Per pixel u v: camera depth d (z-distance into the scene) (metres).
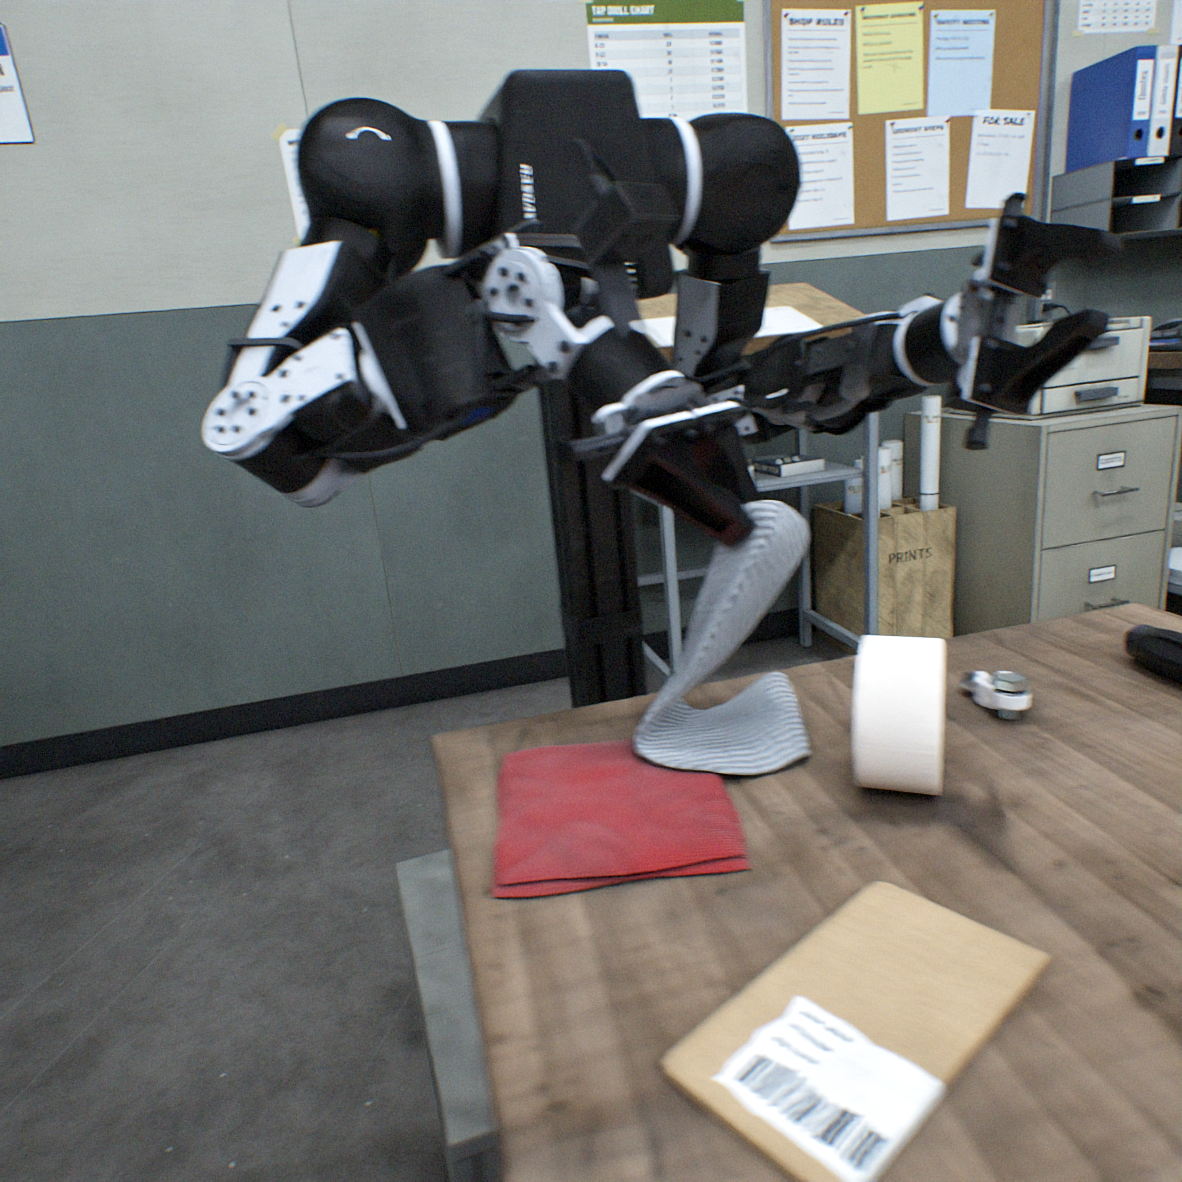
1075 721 0.521
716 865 0.409
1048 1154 0.261
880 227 2.674
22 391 2.233
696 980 0.342
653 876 0.406
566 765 0.508
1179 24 2.767
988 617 2.605
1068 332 0.512
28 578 2.345
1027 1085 0.284
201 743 2.563
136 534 2.383
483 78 2.314
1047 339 0.525
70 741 2.473
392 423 0.560
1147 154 2.583
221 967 1.589
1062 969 0.331
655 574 2.673
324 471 0.595
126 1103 1.314
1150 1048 0.294
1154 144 2.576
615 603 0.780
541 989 0.345
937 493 2.618
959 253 2.778
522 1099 0.296
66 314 2.214
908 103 2.603
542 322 0.506
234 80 2.178
